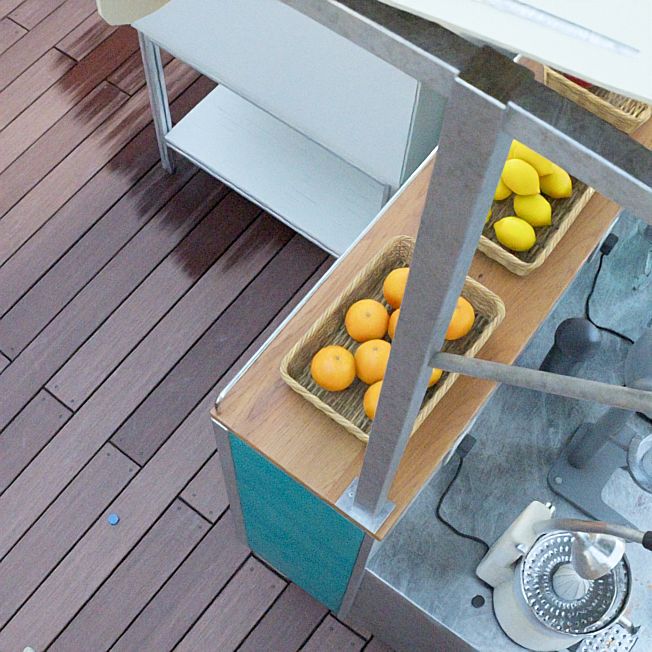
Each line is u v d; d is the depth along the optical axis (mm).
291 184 2914
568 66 498
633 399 756
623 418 1583
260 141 2982
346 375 1561
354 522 1535
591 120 570
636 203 565
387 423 1119
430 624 1869
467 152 630
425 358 919
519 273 1711
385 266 1709
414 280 813
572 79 1895
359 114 2181
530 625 1565
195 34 2364
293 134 2998
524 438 1874
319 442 1580
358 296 1679
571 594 1523
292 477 1570
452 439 1590
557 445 1869
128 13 815
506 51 2392
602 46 502
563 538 1595
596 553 1349
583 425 1875
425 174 1821
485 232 1763
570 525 1358
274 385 1622
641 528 1798
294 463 1563
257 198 2897
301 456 1568
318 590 2278
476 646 1693
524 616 1566
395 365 976
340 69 2093
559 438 1876
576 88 1853
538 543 1589
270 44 2190
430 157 1778
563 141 567
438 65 589
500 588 1669
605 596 1553
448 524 1788
